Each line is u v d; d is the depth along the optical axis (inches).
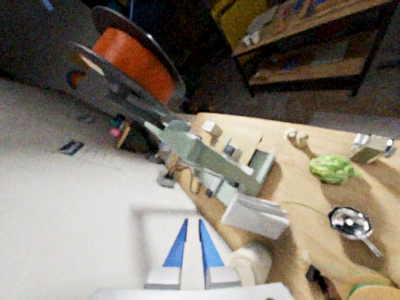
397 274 7.50
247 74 89.20
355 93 36.58
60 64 61.90
